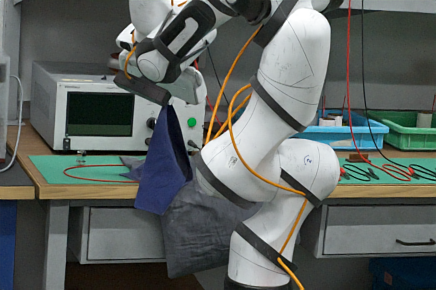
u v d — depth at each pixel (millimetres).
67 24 3068
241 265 2044
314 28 1879
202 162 1992
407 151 3102
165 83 2264
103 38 3108
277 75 1908
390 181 2732
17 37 3005
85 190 2469
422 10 2935
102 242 2535
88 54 3104
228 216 2553
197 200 2534
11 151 2765
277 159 2003
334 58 3339
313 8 1951
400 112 3312
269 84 1924
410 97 3447
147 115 2764
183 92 2436
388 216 2753
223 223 2550
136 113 2754
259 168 1979
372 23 3354
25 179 2472
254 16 1906
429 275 3558
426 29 3415
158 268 3194
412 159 2997
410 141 3090
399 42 3395
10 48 3005
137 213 2546
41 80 2846
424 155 3070
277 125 1946
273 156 1989
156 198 2507
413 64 3426
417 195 2736
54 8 3048
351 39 3344
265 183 1998
